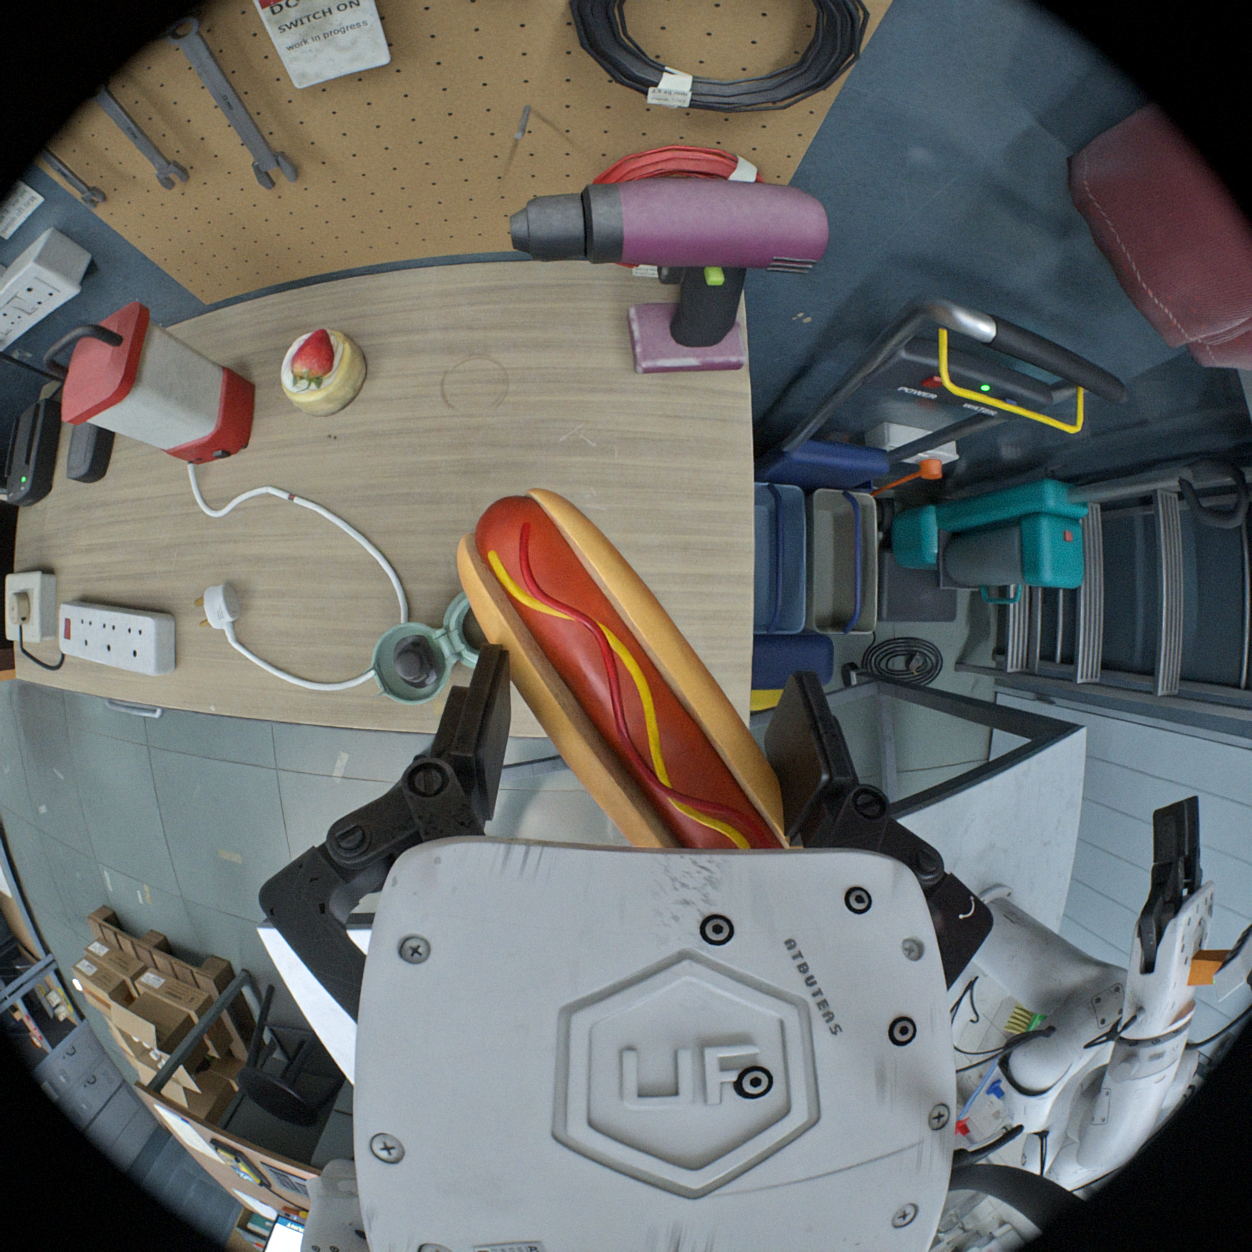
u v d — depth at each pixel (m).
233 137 0.170
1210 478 0.499
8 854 1.100
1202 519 0.417
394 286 0.425
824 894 0.081
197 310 0.395
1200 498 0.581
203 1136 0.483
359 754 1.265
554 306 0.437
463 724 0.118
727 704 0.149
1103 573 0.941
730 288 0.296
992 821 0.537
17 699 1.126
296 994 0.479
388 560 0.435
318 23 0.094
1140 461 0.699
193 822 1.225
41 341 0.281
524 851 0.083
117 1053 1.160
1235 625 0.510
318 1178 0.209
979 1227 0.422
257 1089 0.819
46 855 1.144
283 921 0.081
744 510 0.455
